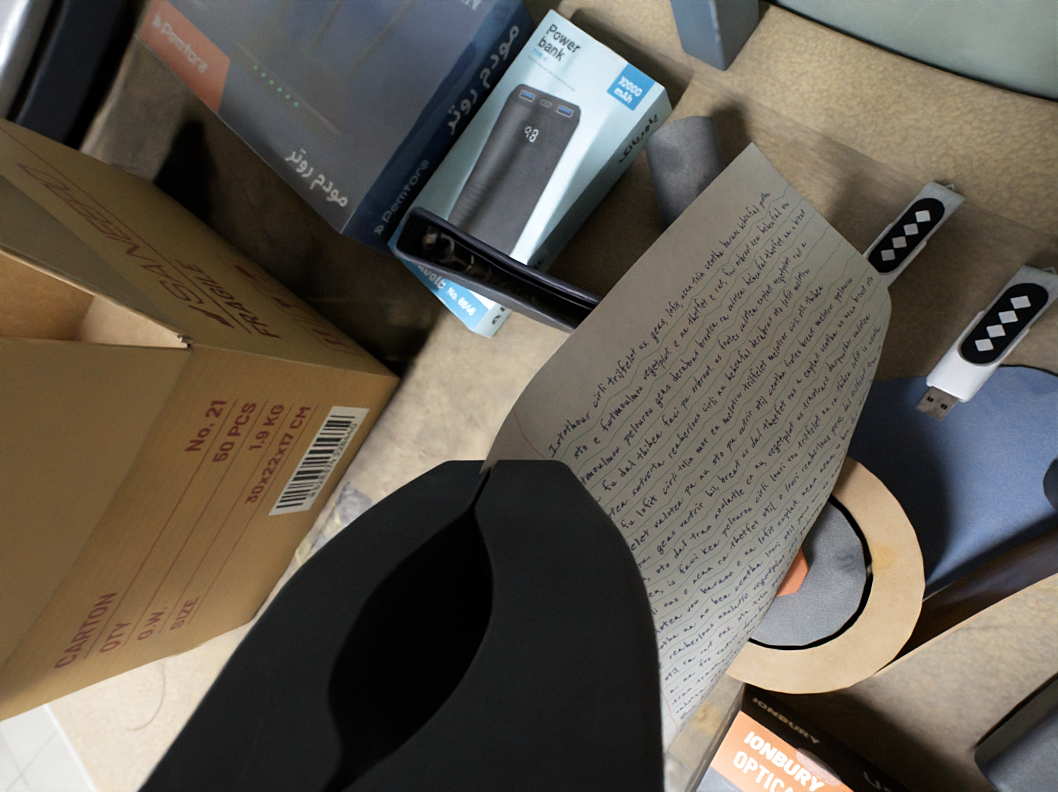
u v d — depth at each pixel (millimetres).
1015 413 295
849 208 328
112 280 267
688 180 315
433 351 420
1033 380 294
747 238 241
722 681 336
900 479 310
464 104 390
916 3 301
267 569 434
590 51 361
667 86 370
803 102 341
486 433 400
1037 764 272
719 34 326
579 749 76
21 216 266
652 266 204
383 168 379
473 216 383
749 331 225
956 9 293
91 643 343
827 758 289
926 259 314
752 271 236
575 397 170
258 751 80
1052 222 298
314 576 107
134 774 494
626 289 191
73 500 272
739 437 213
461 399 409
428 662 122
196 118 521
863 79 330
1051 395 291
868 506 270
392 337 433
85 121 570
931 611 284
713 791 293
